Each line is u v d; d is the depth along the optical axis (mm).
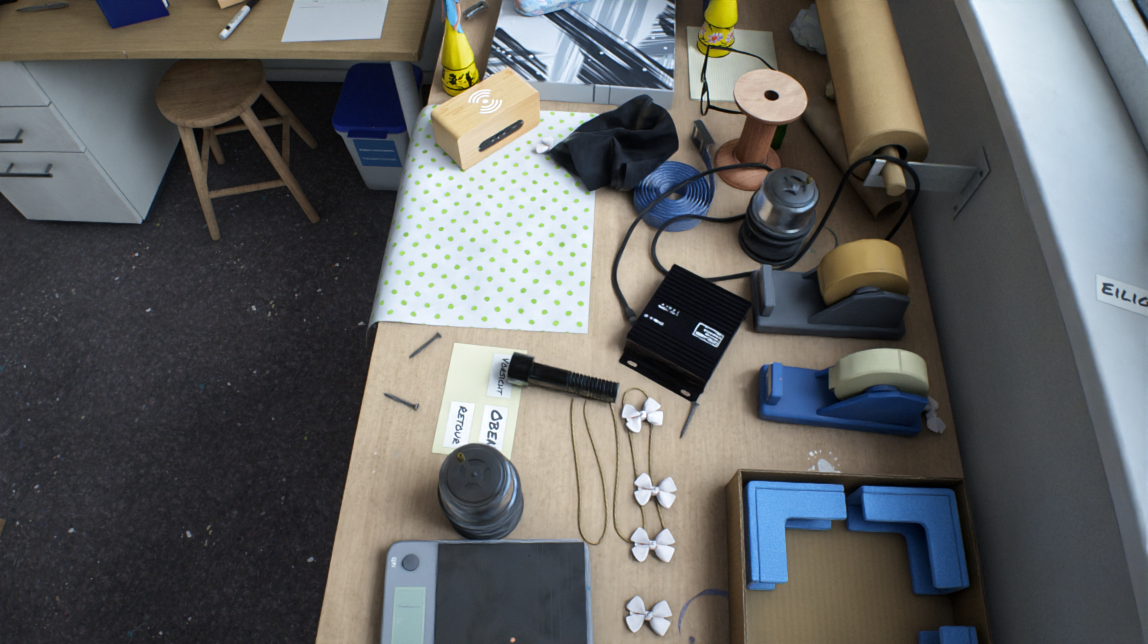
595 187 1027
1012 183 779
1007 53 763
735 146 1058
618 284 964
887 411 808
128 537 1647
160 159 2115
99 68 1790
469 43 1202
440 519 809
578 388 862
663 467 839
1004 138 733
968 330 862
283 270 2025
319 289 1993
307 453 1757
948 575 712
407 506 817
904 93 867
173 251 2060
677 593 768
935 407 859
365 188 2171
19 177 1871
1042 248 659
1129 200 660
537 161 1070
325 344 1908
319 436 1780
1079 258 625
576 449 851
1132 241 635
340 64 2339
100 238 2086
